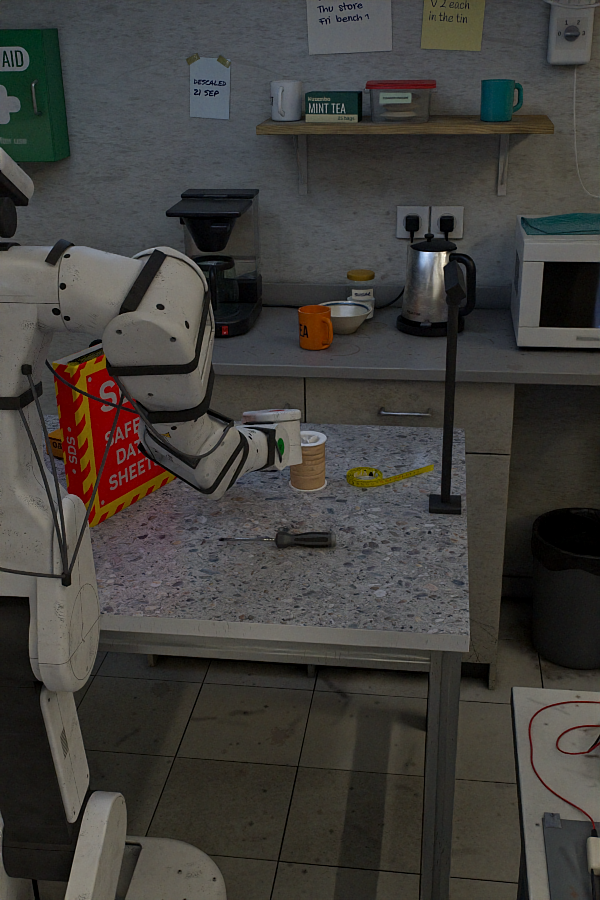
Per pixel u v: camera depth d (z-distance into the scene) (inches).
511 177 105.63
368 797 93.56
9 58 103.05
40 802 58.65
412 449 86.93
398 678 109.89
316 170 108.03
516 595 124.21
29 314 47.35
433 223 108.11
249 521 75.40
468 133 95.65
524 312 95.37
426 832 68.20
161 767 97.75
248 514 76.43
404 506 77.17
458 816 91.18
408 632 61.86
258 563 69.72
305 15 102.23
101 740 101.51
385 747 99.78
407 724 102.88
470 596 102.87
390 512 76.31
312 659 63.99
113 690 108.88
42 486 51.89
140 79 106.83
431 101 103.80
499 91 95.90
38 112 104.05
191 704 106.47
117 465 75.92
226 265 101.79
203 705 106.27
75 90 108.17
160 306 47.31
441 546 71.42
